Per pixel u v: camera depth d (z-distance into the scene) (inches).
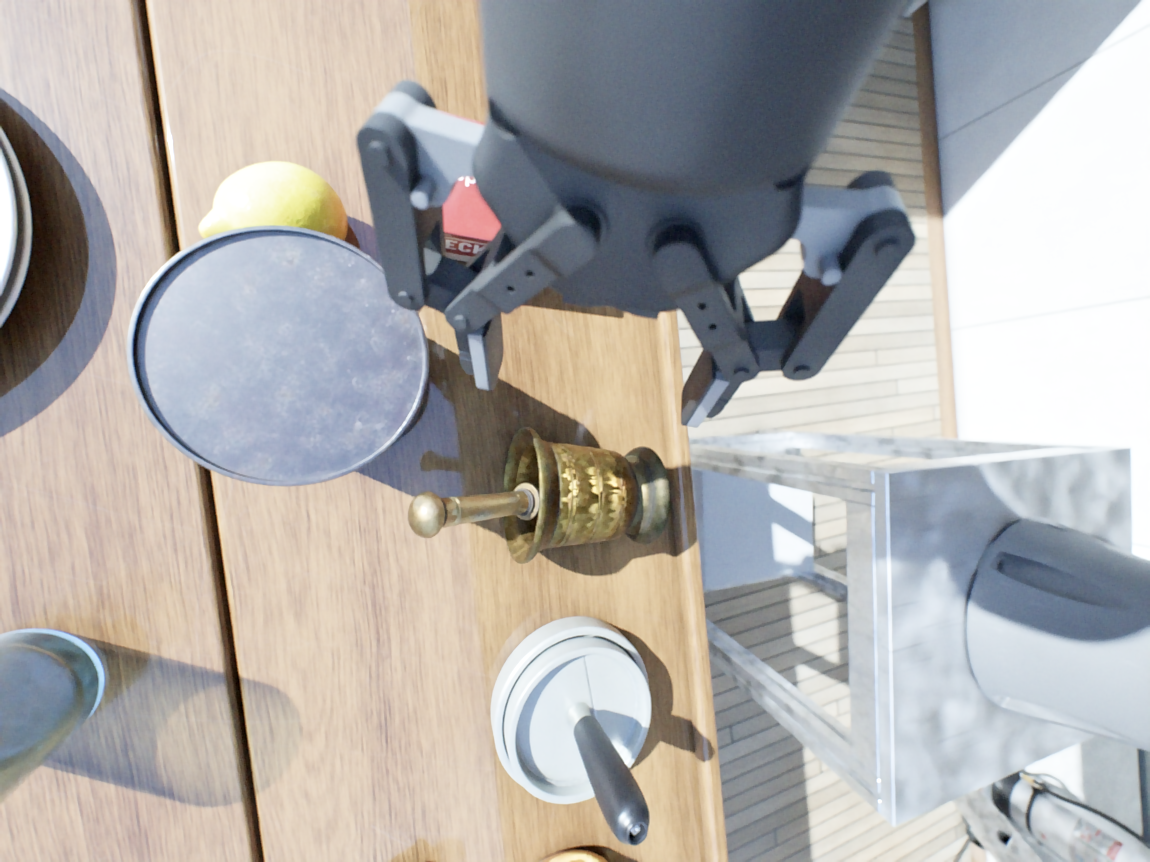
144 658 10.84
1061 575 18.41
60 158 10.29
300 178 10.03
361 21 12.35
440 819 13.15
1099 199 46.59
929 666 19.23
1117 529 23.72
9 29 10.00
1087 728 17.84
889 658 18.56
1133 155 44.08
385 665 12.63
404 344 8.18
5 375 10.02
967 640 19.78
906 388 58.47
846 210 4.16
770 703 25.70
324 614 12.11
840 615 55.12
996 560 19.82
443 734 13.16
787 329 5.85
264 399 7.45
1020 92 51.61
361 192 12.37
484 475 13.53
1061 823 57.34
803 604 53.26
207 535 11.26
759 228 4.17
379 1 12.50
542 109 2.84
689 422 7.21
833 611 54.76
